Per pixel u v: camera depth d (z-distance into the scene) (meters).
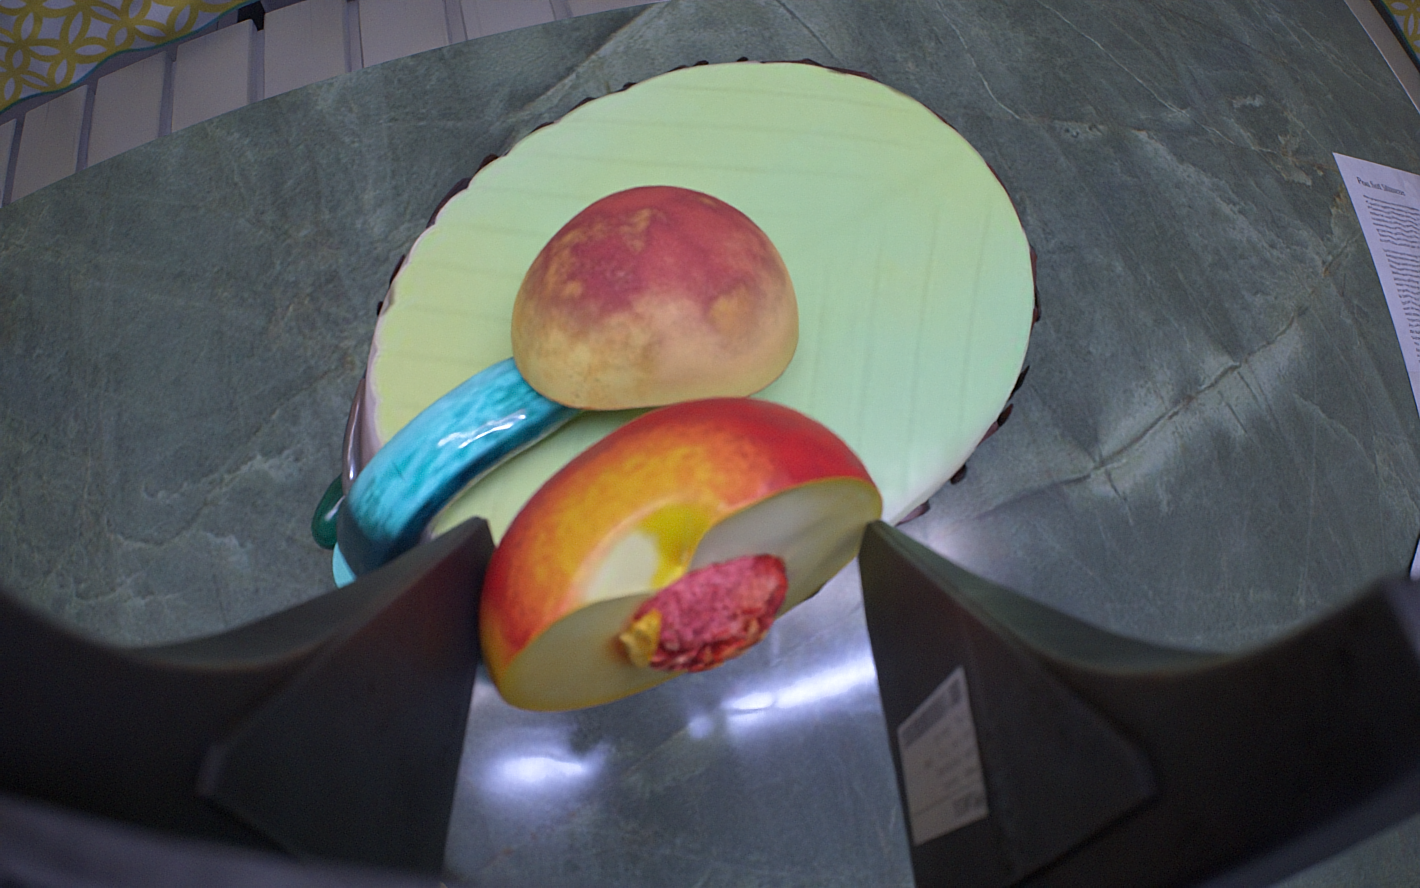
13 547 0.312
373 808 0.088
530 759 0.316
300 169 0.380
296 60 0.403
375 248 0.371
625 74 0.412
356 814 0.082
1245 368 0.400
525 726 0.320
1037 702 0.078
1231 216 0.430
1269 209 0.436
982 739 0.092
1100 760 0.065
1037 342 0.390
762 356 0.197
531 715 0.321
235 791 0.057
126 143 0.380
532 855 0.305
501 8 0.422
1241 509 0.377
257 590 0.323
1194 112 0.451
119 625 0.310
